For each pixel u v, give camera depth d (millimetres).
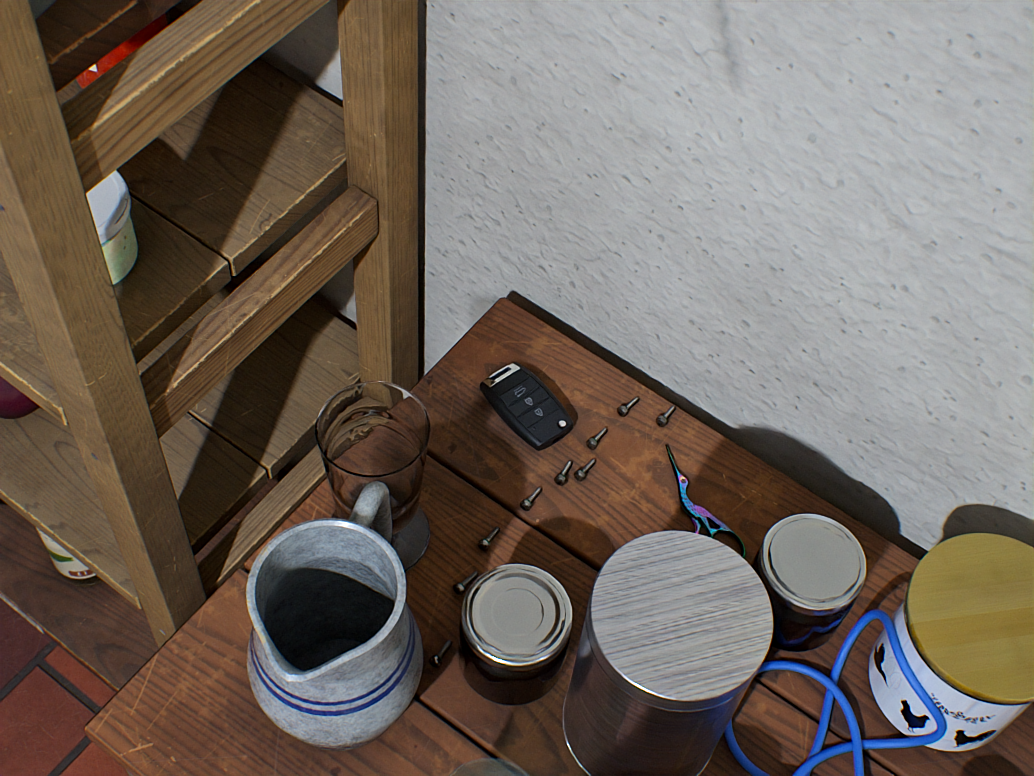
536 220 1131
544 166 1076
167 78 829
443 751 972
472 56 1039
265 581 867
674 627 831
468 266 1244
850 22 802
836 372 1025
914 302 925
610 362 1206
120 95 812
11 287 1046
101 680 1691
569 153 1046
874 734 996
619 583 844
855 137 860
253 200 1106
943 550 942
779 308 1016
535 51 991
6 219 798
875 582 1063
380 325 1296
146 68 825
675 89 929
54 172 778
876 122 841
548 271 1170
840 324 986
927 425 1002
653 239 1053
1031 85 755
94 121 800
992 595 925
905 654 940
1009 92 767
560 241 1130
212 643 1006
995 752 993
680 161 975
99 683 1811
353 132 1100
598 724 893
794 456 1131
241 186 1113
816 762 968
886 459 1058
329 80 1180
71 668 1820
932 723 957
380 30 989
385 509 930
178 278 1059
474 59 1040
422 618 1026
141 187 1107
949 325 919
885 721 1001
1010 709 917
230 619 1017
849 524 1089
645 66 932
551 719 989
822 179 901
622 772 929
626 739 880
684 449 1118
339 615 988
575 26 948
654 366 1168
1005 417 945
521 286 1212
